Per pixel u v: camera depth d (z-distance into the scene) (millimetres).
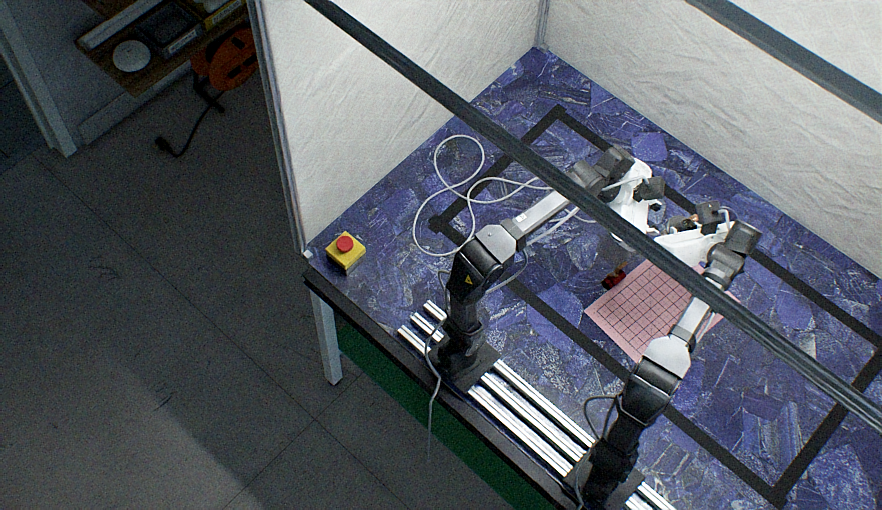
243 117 3717
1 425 3115
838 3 2102
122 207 3513
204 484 3033
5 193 3533
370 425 3133
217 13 3307
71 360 3225
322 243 2555
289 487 3032
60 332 3272
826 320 2475
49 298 3333
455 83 2651
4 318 3294
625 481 2112
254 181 3577
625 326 2453
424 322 2427
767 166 2561
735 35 2355
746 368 2407
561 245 2566
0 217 3484
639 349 2423
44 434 3103
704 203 2121
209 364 3225
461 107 1526
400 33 2278
